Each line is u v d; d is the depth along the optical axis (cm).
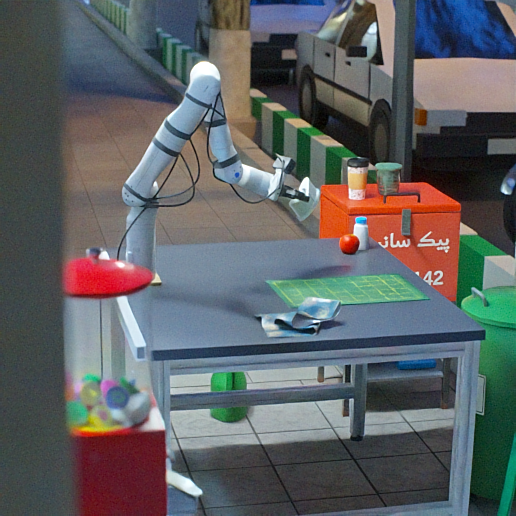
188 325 368.0
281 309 384.4
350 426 489.0
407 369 522.0
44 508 89.4
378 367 524.0
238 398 472.1
